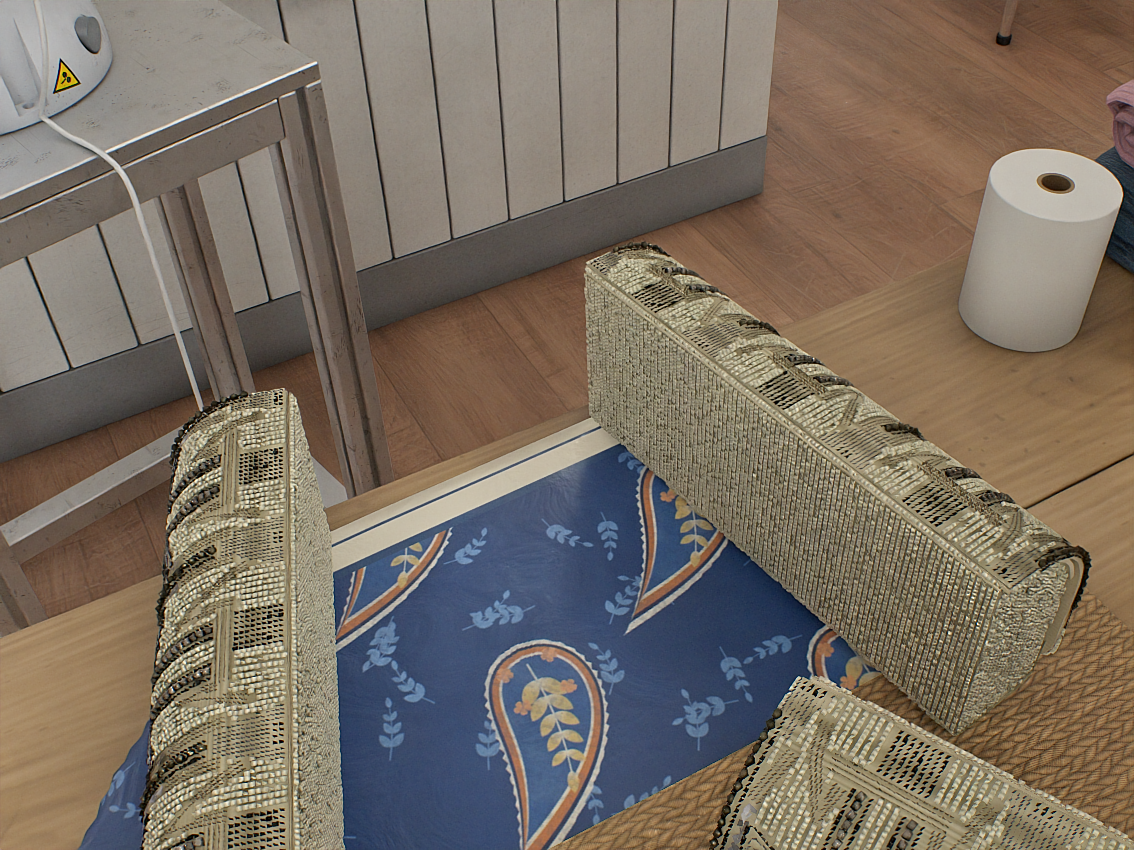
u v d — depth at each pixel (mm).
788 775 353
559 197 1875
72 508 1427
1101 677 475
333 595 507
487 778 456
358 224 1726
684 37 1800
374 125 1642
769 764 357
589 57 1740
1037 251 575
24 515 1421
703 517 545
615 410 560
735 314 505
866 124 2233
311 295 1122
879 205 2052
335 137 1621
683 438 519
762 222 2025
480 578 524
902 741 355
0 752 469
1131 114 613
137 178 912
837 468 439
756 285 1908
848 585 465
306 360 1811
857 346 623
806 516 468
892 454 438
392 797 452
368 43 1560
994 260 594
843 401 463
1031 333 608
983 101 2283
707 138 1948
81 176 877
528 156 1797
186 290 1404
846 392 470
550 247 1927
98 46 943
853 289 1895
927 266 1931
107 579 1528
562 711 476
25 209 864
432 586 521
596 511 549
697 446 512
